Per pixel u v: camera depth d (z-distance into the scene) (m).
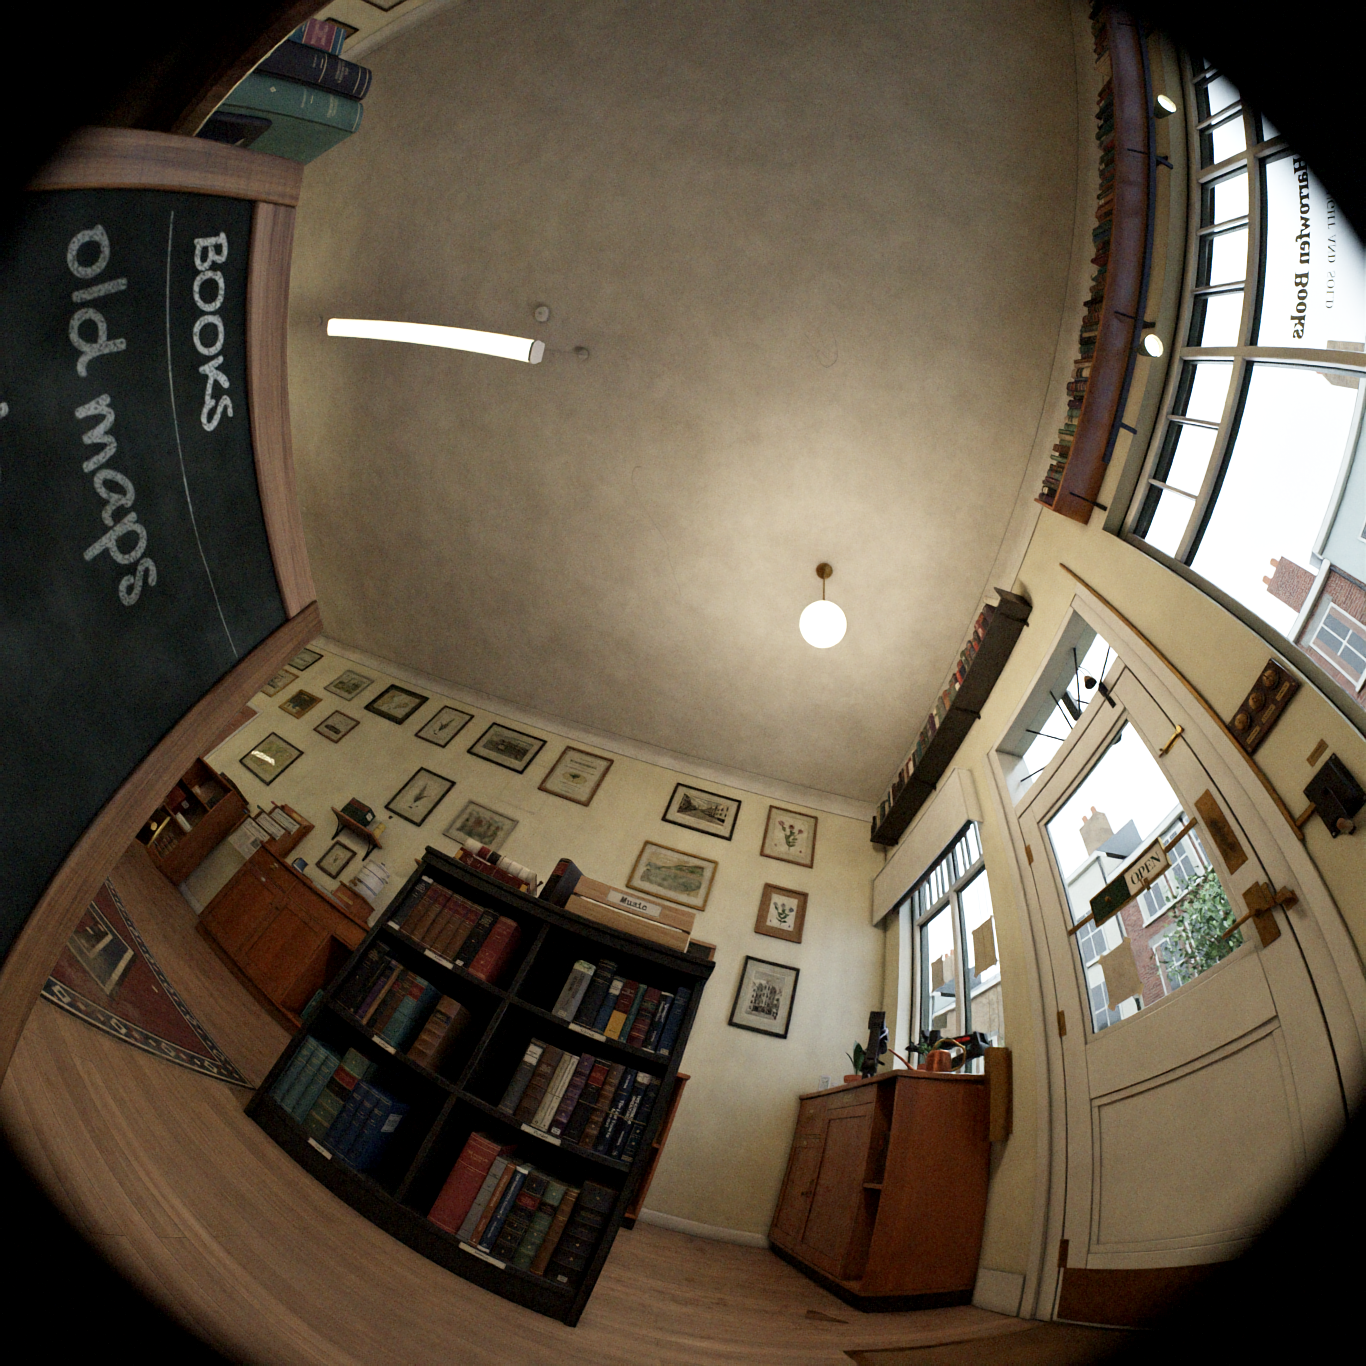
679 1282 0.663
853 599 2.910
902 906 2.850
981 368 1.846
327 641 5.289
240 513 0.278
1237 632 0.686
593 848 3.424
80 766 0.146
